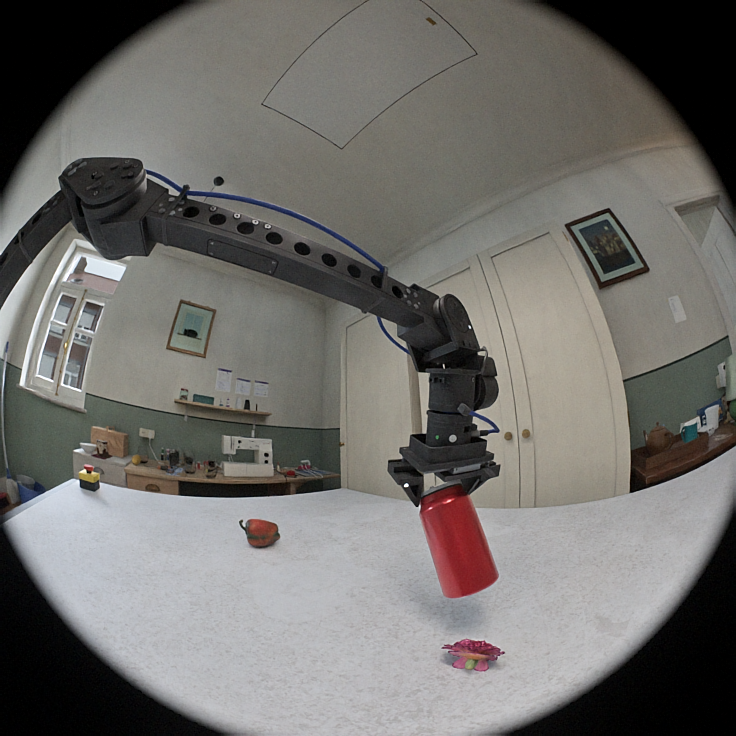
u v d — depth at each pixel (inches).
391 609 8.33
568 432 23.77
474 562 6.59
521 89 19.11
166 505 18.79
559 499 21.66
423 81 24.71
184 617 4.03
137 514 13.05
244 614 6.32
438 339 10.78
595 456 19.55
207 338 73.13
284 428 87.40
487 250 38.77
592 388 22.23
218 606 6.23
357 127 38.31
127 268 52.07
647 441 16.71
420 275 75.73
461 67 18.80
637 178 17.23
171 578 6.80
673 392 16.33
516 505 26.11
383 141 42.34
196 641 2.76
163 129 23.06
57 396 27.88
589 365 23.11
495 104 26.28
